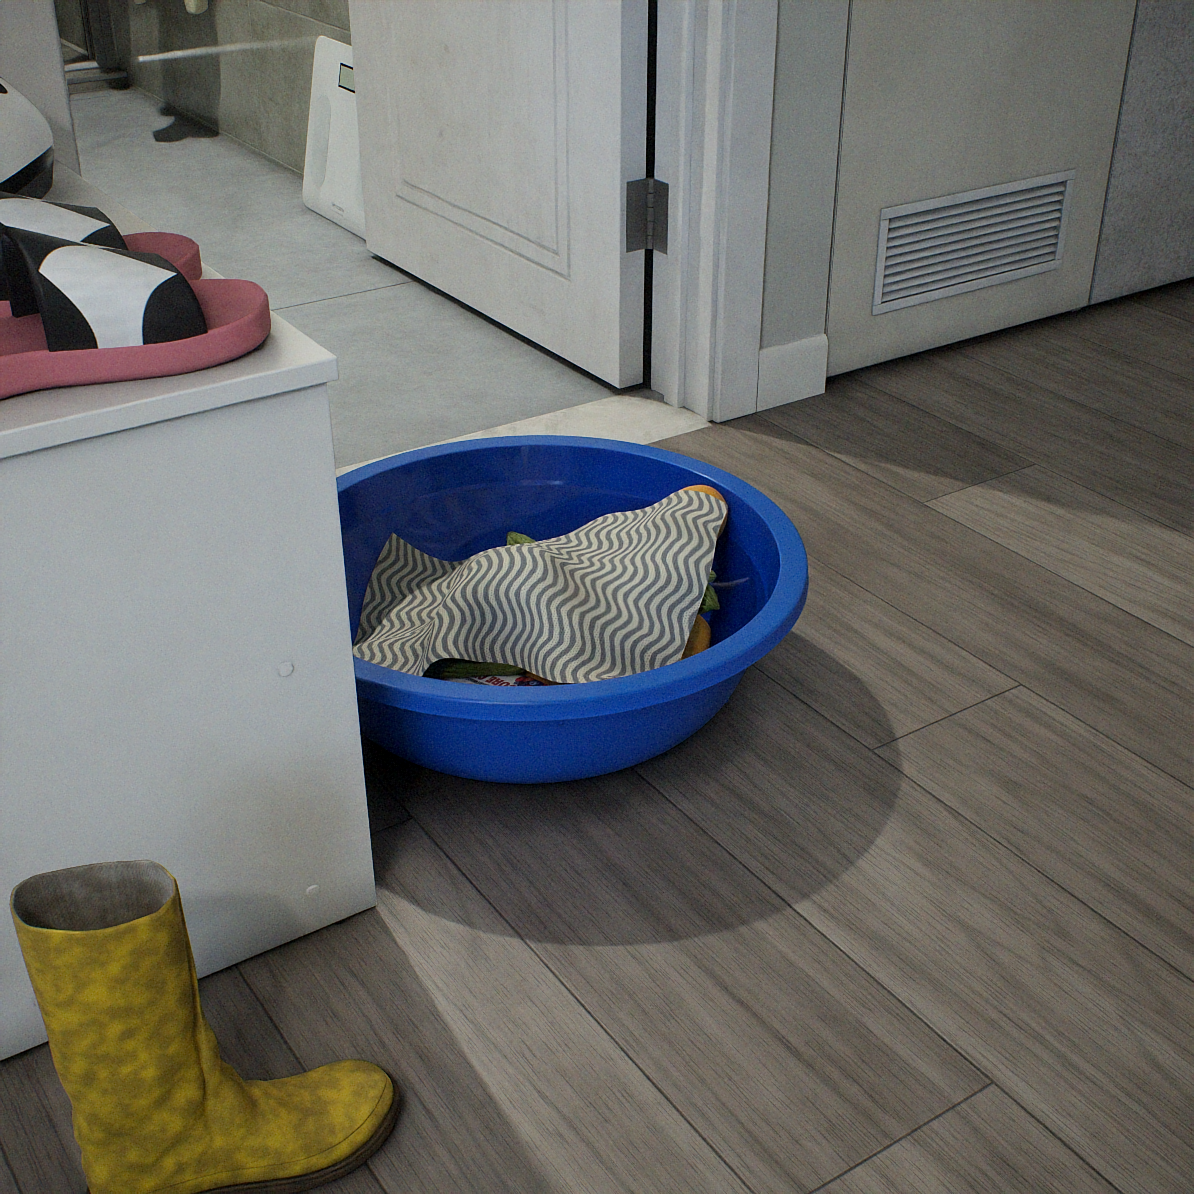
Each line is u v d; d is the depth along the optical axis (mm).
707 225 1894
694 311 1967
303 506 1011
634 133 1920
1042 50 2074
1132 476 1875
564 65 1966
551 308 2163
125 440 922
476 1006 1115
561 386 2118
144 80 3658
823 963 1153
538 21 1986
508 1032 1093
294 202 2892
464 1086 1050
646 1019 1104
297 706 1077
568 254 2089
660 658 1373
